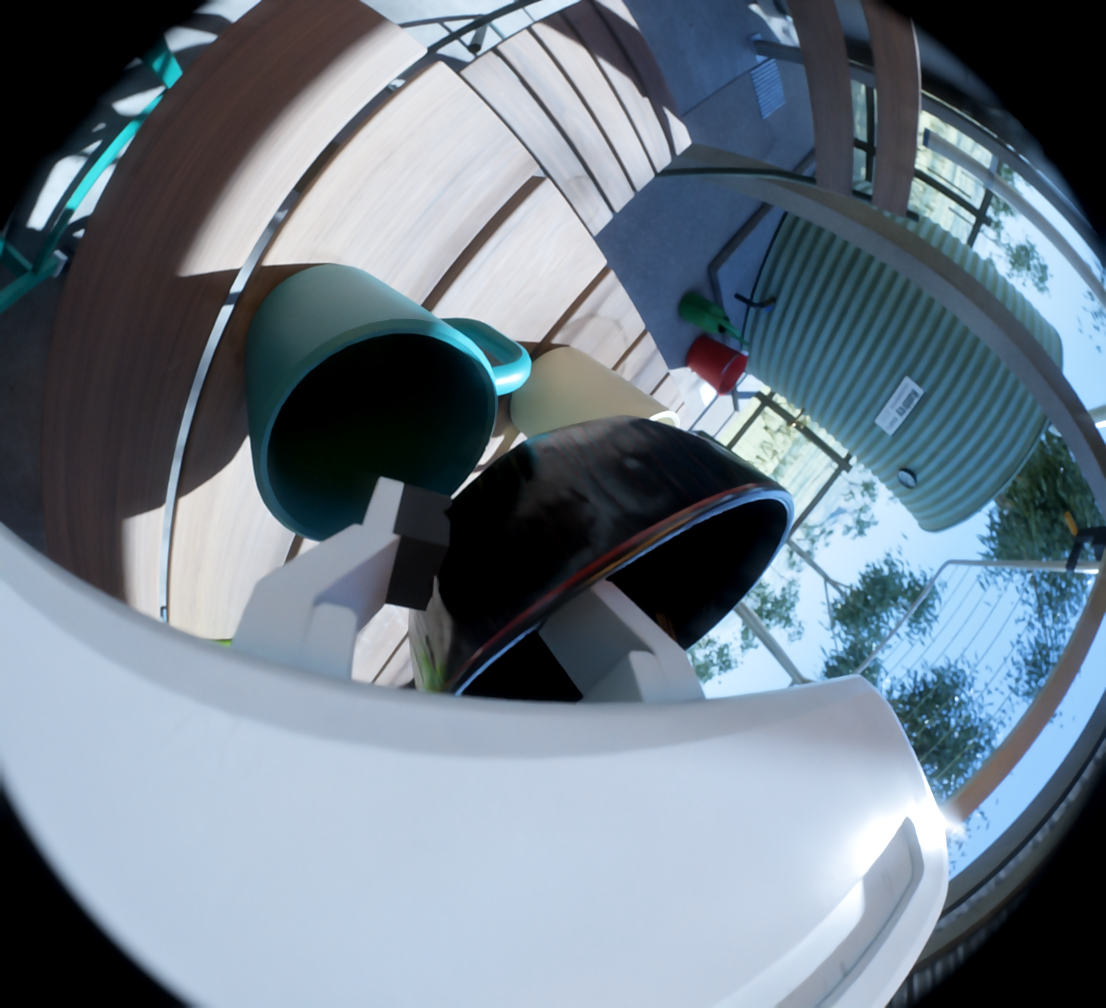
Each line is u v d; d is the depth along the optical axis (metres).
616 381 0.231
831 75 0.121
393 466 0.151
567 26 0.176
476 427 0.134
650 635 0.061
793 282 1.505
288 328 0.083
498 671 0.136
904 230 0.354
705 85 0.629
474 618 0.061
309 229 0.106
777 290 1.606
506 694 0.132
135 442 0.101
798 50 0.354
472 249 0.168
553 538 0.061
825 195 0.436
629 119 0.341
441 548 0.060
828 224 0.482
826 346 1.556
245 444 0.152
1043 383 0.212
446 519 0.065
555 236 0.185
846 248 1.187
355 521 0.128
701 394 2.409
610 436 0.077
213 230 0.076
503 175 0.138
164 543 0.695
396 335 0.163
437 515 0.065
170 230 0.061
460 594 0.066
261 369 0.081
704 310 1.416
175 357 0.098
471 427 0.137
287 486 0.108
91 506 0.090
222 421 0.134
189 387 0.111
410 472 0.148
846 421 1.757
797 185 0.466
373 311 0.082
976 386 0.905
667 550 0.152
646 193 0.952
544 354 0.248
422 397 0.155
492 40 0.349
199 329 0.099
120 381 0.080
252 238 0.091
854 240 0.460
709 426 3.009
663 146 0.400
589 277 0.225
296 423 0.147
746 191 0.578
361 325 0.076
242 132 0.053
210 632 0.201
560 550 0.059
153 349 0.087
